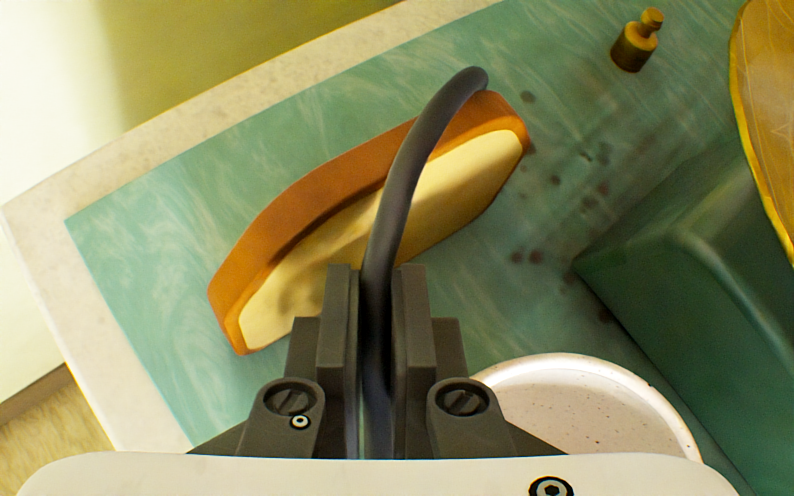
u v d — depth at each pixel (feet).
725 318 0.673
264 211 0.547
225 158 0.854
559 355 0.572
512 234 0.882
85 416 3.276
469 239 0.867
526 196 0.911
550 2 1.091
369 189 0.551
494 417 0.362
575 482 0.256
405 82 0.956
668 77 1.071
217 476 0.255
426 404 0.399
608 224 0.917
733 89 0.516
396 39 1.002
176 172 0.833
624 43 1.016
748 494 0.780
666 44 1.108
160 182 0.823
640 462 0.265
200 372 0.734
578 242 0.895
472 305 0.829
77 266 0.766
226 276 0.583
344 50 0.975
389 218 0.480
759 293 0.640
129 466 0.256
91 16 1.574
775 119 0.541
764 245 0.668
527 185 0.919
